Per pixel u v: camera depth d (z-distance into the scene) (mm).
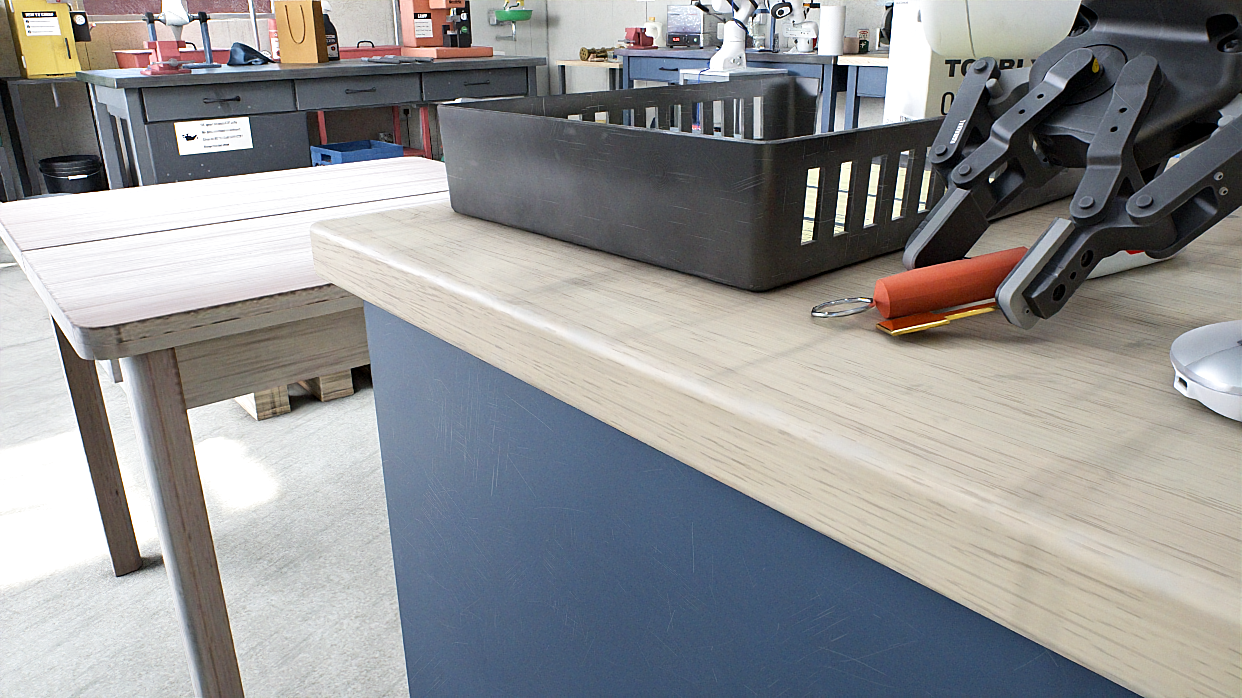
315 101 3873
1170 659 194
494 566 512
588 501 418
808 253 394
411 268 439
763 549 332
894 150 416
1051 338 330
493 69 4392
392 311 467
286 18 4162
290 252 1275
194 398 1113
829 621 314
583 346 339
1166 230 302
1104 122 322
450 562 560
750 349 322
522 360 376
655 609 396
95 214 1538
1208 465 236
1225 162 289
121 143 5449
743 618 350
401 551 621
